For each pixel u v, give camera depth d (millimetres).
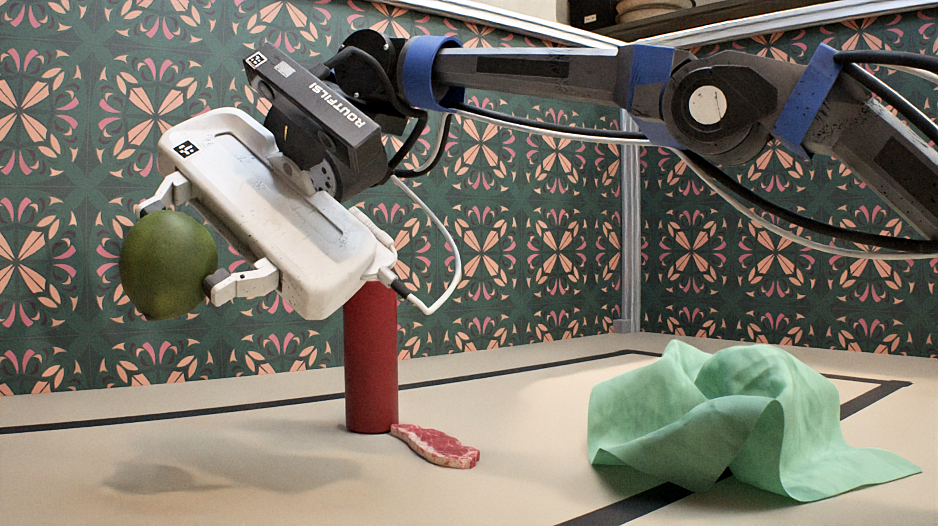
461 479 595
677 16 2908
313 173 594
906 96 1085
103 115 917
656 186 1521
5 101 833
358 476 601
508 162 1360
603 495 546
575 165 1470
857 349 1171
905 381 895
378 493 559
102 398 862
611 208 1539
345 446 693
